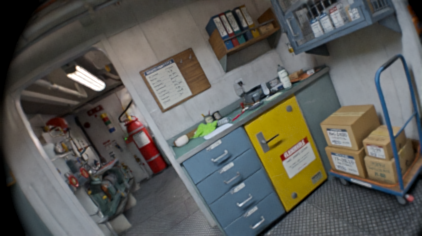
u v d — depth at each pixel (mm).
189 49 1744
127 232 2664
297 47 1375
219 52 1731
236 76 1921
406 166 1131
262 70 2011
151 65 1662
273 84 1943
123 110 4562
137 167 4954
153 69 1652
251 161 1407
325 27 1162
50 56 1392
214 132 1393
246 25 1678
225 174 1347
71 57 1464
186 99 1758
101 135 4640
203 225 2019
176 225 2262
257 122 1421
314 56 1676
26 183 1366
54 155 2070
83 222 1526
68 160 2204
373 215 1165
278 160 1496
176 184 3519
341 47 1407
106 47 1528
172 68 1703
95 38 1494
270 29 1769
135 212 3222
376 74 890
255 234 1451
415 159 1131
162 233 2238
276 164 1492
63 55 1421
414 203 1044
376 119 1303
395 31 1013
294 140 1535
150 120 1675
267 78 2034
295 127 1532
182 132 1752
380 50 1162
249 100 1728
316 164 1624
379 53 1179
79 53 1485
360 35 1230
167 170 4679
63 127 2907
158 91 1675
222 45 1615
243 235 1418
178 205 2719
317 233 1283
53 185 1440
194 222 2148
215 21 1587
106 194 3083
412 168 1111
